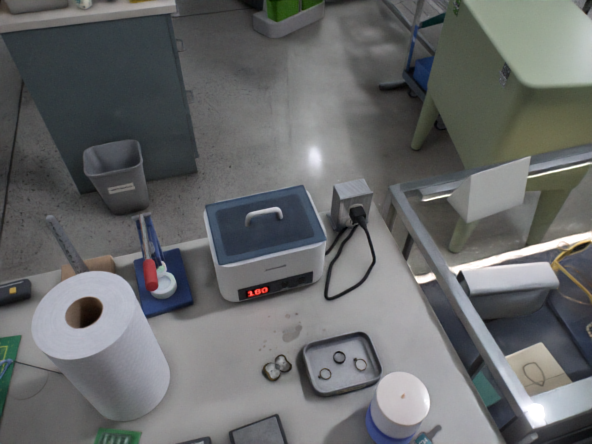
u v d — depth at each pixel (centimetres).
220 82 291.2
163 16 175.8
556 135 156.9
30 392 74.3
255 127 262.6
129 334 58.1
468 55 177.0
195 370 77.1
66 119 195.2
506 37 159.3
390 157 247.9
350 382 75.9
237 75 296.6
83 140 204.9
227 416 72.4
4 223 213.8
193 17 346.0
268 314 84.1
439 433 71.3
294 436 70.7
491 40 159.1
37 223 214.1
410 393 63.9
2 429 70.7
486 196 89.9
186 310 84.4
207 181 233.8
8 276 195.1
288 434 70.8
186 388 75.2
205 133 258.4
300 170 240.2
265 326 82.6
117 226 213.8
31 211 218.8
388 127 264.6
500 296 93.6
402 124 266.6
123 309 58.6
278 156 247.0
